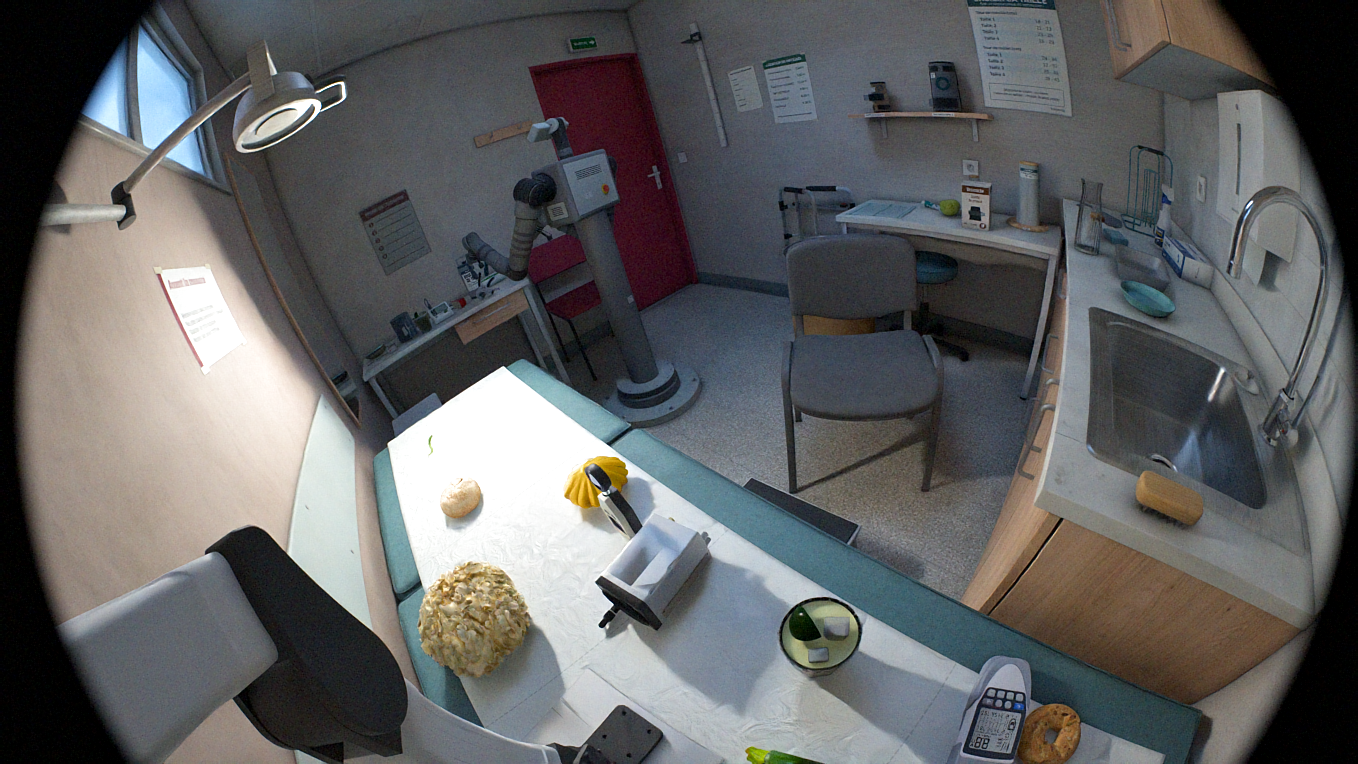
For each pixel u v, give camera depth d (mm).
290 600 107
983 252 1646
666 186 2989
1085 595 297
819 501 1423
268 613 91
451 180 1927
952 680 335
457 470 906
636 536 546
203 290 398
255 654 76
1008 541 532
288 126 254
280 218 1205
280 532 409
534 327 2645
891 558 1155
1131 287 503
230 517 297
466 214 2072
